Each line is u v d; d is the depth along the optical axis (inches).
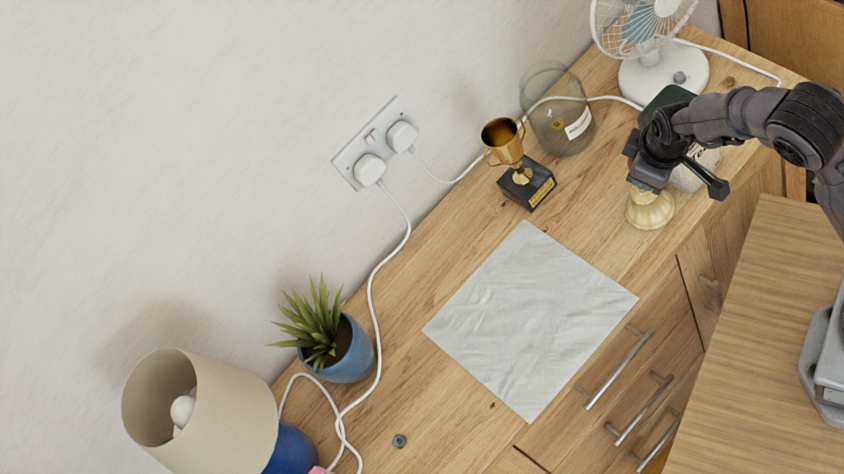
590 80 58.23
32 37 28.71
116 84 33.64
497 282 51.22
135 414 38.17
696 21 71.37
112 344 40.00
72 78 31.48
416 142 52.10
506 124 49.89
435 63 49.85
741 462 46.72
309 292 51.04
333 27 42.42
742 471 46.42
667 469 47.55
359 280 54.32
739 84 55.04
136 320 40.78
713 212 52.75
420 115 51.15
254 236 45.18
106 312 38.82
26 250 33.02
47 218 33.44
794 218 54.32
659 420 66.52
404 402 48.37
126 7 32.15
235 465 38.28
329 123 45.63
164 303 41.95
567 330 48.40
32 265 33.65
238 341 47.97
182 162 38.86
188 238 41.39
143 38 33.69
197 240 41.96
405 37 46.85
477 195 55.21
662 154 42.44
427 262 53.31
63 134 32.36
